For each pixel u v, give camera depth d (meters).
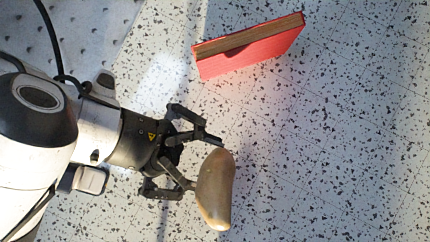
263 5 0.845
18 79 0.364
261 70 0.840
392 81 0.836
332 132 0.834
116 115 0.460
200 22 0.845
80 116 0.433
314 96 0.837
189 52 0.843
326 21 0.842
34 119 0.332
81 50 0.851
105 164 0.836
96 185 0.815
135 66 0.843
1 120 0.320
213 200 0.486
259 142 0.835
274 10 0.844
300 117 0.836
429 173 0.829
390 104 0.835
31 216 0.361
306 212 0.829
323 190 0.830
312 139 0.834
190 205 0.832
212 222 0.478
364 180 0.830
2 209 0.342
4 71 0.400
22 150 0.324
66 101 0.373
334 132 0.834
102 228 0.832
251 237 0.828
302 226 0.828
